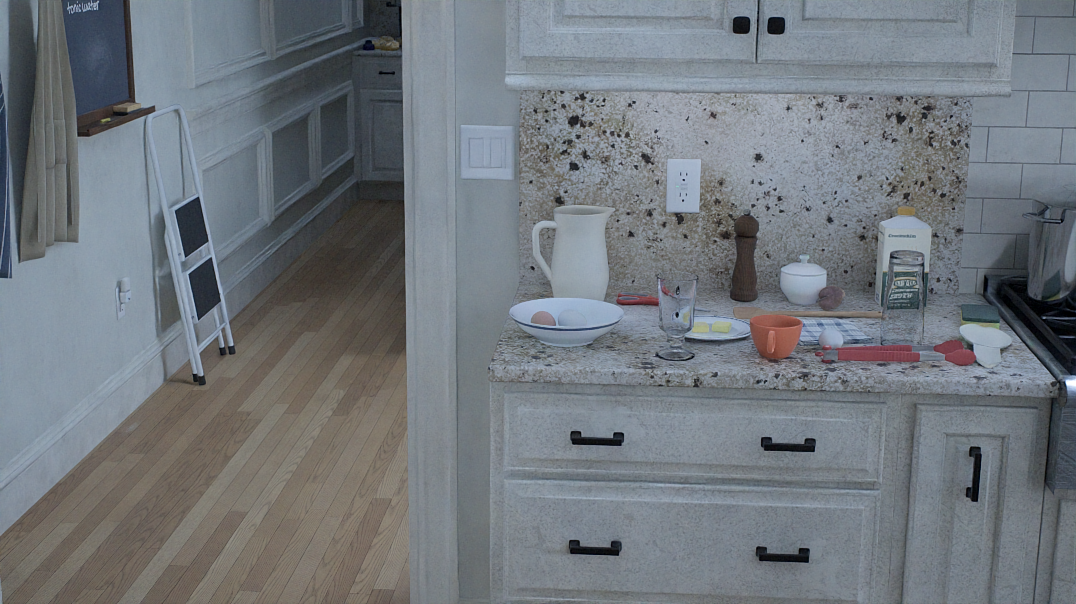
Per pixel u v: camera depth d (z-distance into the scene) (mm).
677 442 2671
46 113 4314
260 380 5648
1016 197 3140
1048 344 2865
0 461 4241
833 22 2768
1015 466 2636
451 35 3133
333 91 8535
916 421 2635
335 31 8526
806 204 3166
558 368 2639
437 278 3272
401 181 9200
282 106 7396
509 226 3247
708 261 3211
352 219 8706
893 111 3106
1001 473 2648
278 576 3963
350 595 3855
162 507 4422
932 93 2781
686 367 2646
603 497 2709
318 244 8027
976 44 2750
